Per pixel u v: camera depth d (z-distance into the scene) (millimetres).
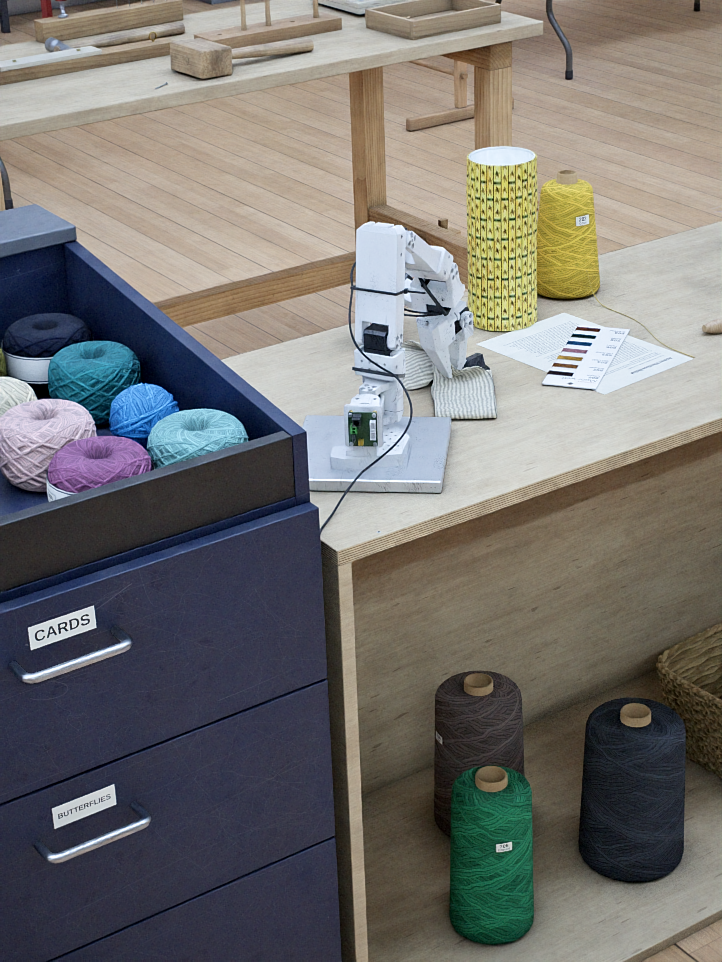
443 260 2203
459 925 2584
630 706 2660
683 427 2235
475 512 2077
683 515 3101
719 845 2760
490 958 2552
